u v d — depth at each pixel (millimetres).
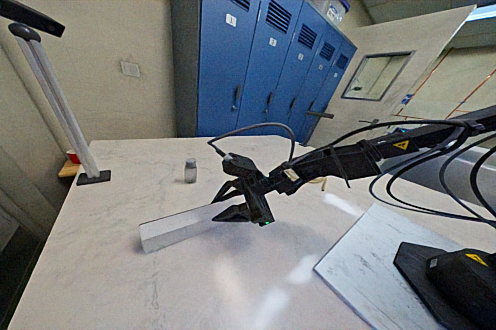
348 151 214
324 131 1788
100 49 803
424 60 1122
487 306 192
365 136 1495
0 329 507
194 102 844
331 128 1721
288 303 203
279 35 853
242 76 874
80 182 353
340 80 1461
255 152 778
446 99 2330
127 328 162
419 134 169
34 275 191
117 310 173
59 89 266
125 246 241
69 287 185
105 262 216
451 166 952
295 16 840
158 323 168
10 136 575
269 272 236
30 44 226
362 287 229
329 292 223
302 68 1096
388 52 1252
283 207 392
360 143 212
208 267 230
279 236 304
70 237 242
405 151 176
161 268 220
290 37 898
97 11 729
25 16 211
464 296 210
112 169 439
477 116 149
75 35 734
